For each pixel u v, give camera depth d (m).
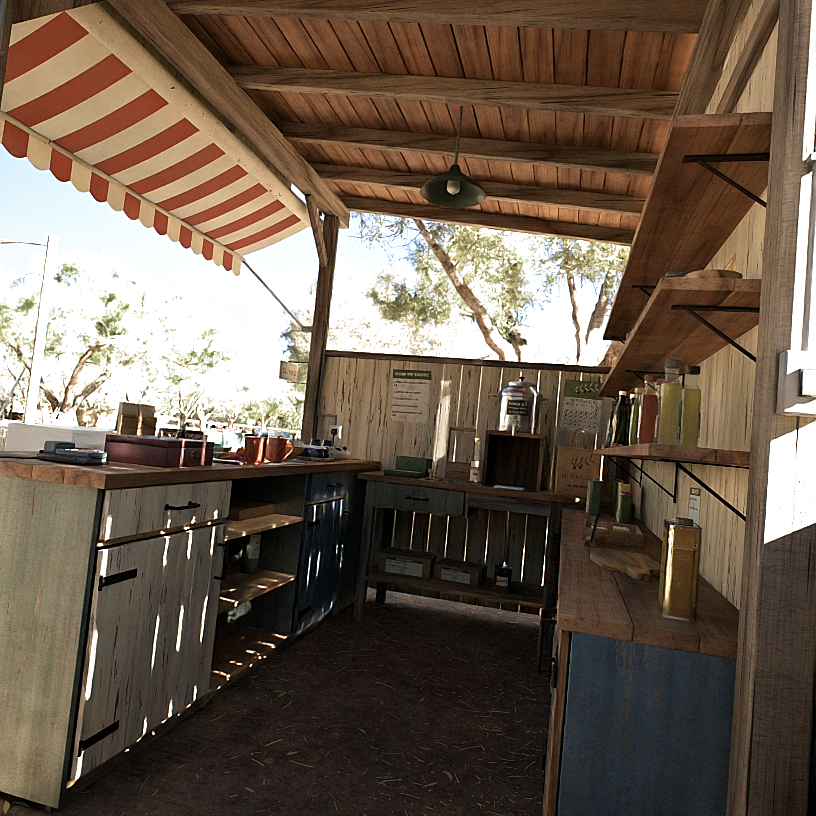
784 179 0.985
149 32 2.416
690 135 1.151
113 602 1.693
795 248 0.971
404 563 3.613
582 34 2.214
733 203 1.427
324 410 4.237
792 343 0.962
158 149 3.055
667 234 1.661
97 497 1.632
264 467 2.469
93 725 1.656
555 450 3.825
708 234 1.632
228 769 1.899
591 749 1.082
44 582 1.651
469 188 2.739
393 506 3.501
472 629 3.574
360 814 1.738
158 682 1.920
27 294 14.323
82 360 15.094
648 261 1.901
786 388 0.932
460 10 2.117
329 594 3.323
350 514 3.615
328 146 3.670
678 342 1.584
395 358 4.104
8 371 26.157
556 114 2.778
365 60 2.680
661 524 2.362
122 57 2.423
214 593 2.194
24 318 15.115
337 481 3.302
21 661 1.650
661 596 1.191
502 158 3.130
